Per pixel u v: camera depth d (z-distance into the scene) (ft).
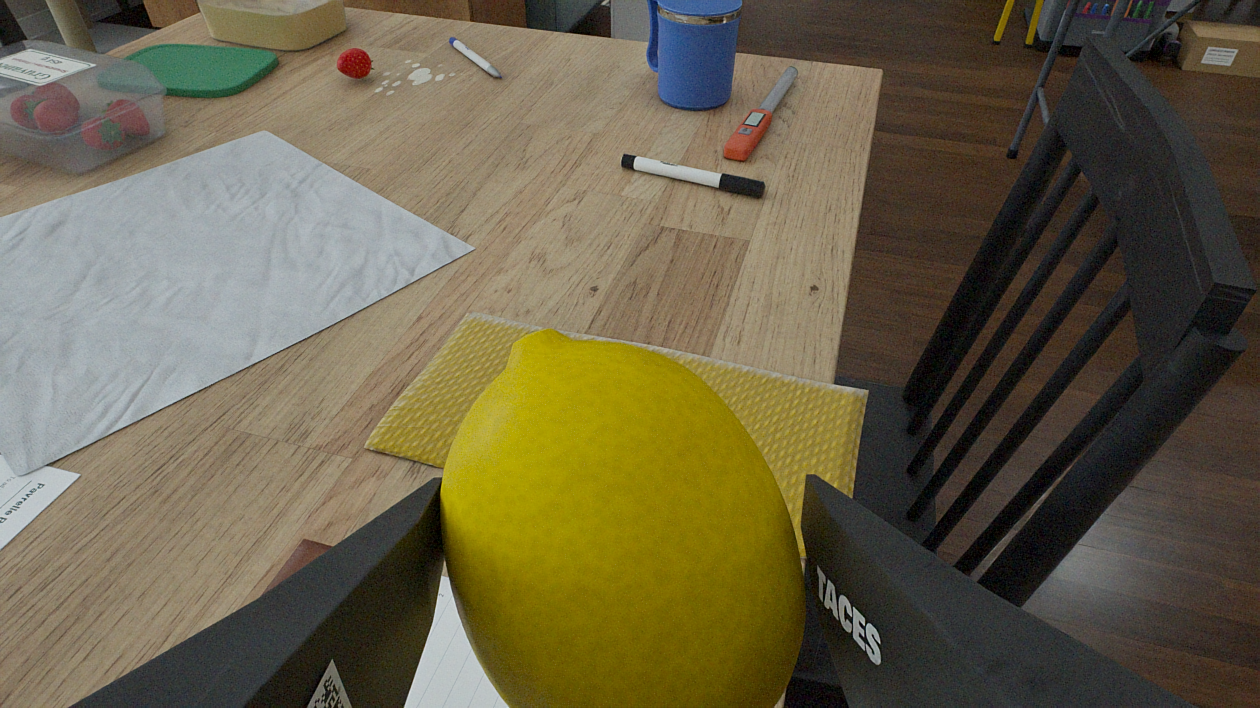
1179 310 1.367
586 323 1.831
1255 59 9.625
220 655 0.255
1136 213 1.736
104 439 1.531
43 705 1.137
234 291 1.899
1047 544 1.652
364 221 2.153
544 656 0.333
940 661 0.270
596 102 2.797
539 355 0.385
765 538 0.357
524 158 2.460
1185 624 4.010
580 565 0.325
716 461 0.353
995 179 7.625
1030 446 4.936
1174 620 4.027
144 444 1.523
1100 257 1.879
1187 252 1.398
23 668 1.178
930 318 5.928
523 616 0.333
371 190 2.291
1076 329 5.849
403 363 1.714
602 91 2.873
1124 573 4.236
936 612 0.279
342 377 1.677
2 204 2.198
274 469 1.479
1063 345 5.704
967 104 8.994
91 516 1.391
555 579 0.326
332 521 1.390
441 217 2.182
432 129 2.609
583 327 1.819
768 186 2.346
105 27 10.205
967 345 2.622
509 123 2.653
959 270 6.422
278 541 1.356
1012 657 0.254
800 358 1.747
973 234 6.850
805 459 1.493
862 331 5.794
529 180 2.352
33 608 1.254
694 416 0.360
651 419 0.347
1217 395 5.322
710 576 0.333
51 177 2.319
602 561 0.324
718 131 2.630
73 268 1.962
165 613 1.250
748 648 0.341
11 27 3.173
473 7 7.524
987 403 2.248
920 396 2.997
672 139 2.579
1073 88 2.189
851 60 10.005
